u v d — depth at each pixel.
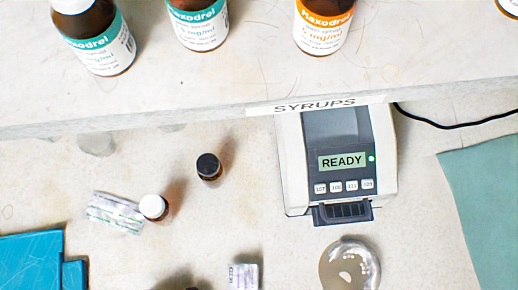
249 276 0.675
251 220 0.726
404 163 0.754
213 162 0.667
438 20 0.422
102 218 0.723
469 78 0.404
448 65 0.408
